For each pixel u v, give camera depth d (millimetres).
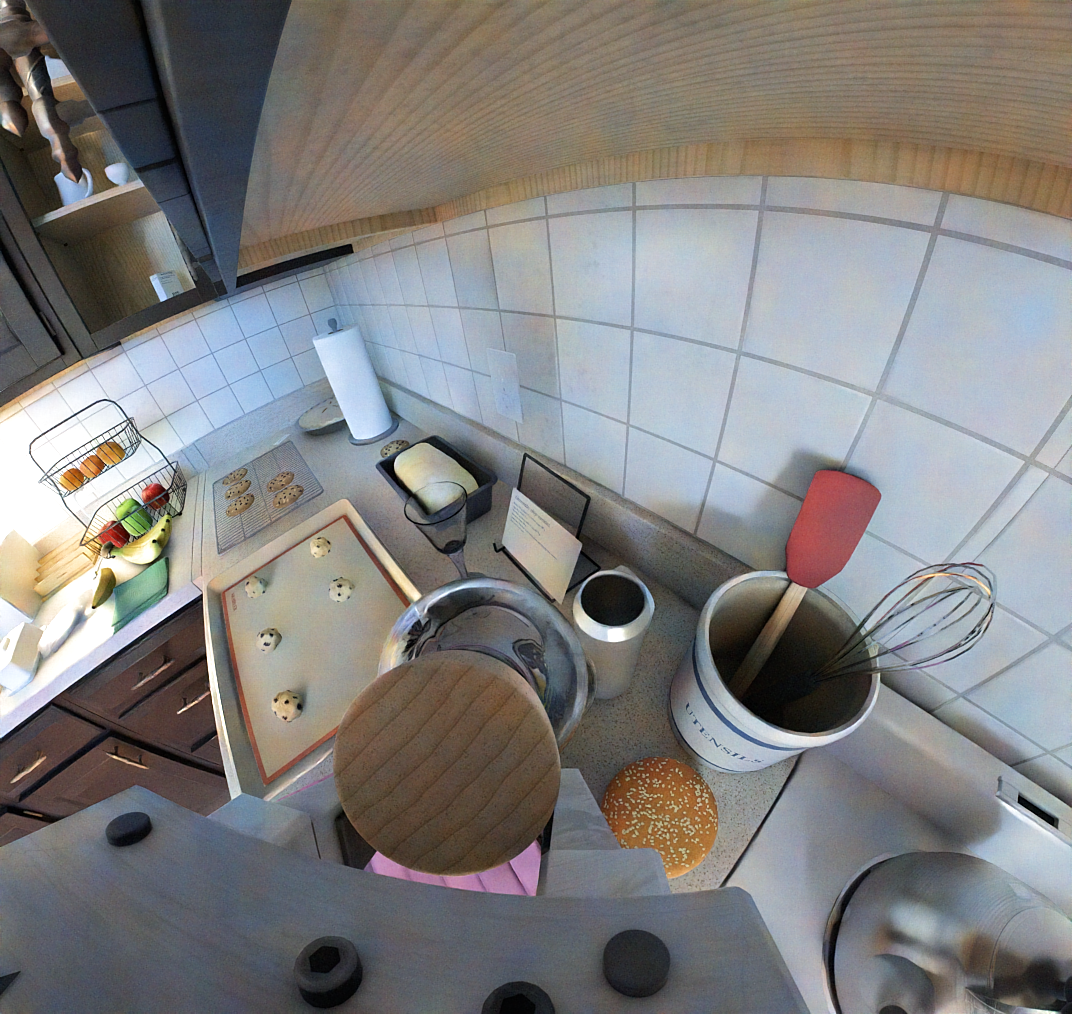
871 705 187
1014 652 171
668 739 334
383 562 557
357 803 52
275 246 310
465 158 191
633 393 366
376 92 80
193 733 677
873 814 236
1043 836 127
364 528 608
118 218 447
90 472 557
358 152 135
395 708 57
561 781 72
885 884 167
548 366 441
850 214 147
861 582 267
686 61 75
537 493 609
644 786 269
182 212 128
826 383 218
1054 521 128
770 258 199
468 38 60
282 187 150
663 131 155
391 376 918
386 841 50
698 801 253
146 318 499
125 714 536
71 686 436
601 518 506
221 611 500
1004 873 117
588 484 501
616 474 459
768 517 318
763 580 288
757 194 178
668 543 425
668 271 261
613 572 302
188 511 757
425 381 762
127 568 610
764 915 200
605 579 320
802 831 244
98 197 338
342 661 426
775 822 256
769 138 145
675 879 237
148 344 671
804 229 172
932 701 245
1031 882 130
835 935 172
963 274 119
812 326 204
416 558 561
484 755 57
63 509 641
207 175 63
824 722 230
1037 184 68
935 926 112
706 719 253
